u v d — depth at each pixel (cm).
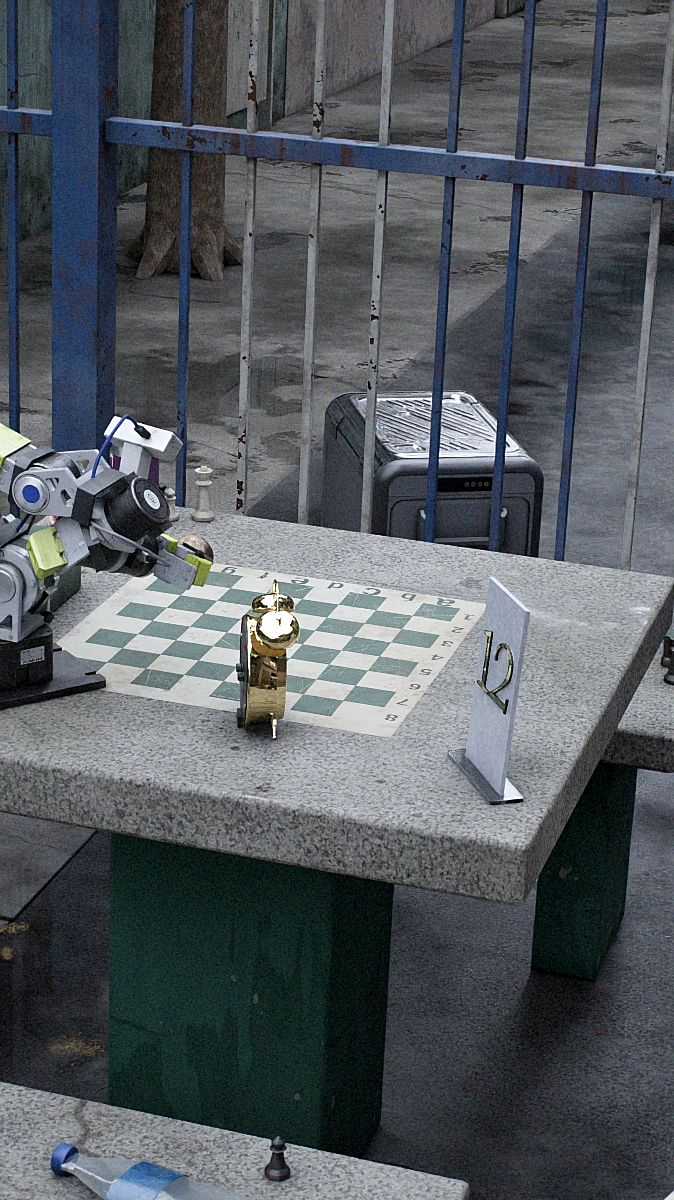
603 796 350.8
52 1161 234.4
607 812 351.5
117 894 291.2
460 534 453.1
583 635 295.2
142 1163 233.6
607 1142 321.8
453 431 467.2
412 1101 329.1
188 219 434.1
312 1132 293.9
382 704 272.7
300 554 318.0
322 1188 235.3
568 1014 352.3
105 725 264.3
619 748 343.2
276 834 249.2
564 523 431.3
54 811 256.4
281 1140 235.4
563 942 360.5
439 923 376.4
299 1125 294.1
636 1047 344.5
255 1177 236.5
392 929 373.9
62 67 427.8
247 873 284.7
